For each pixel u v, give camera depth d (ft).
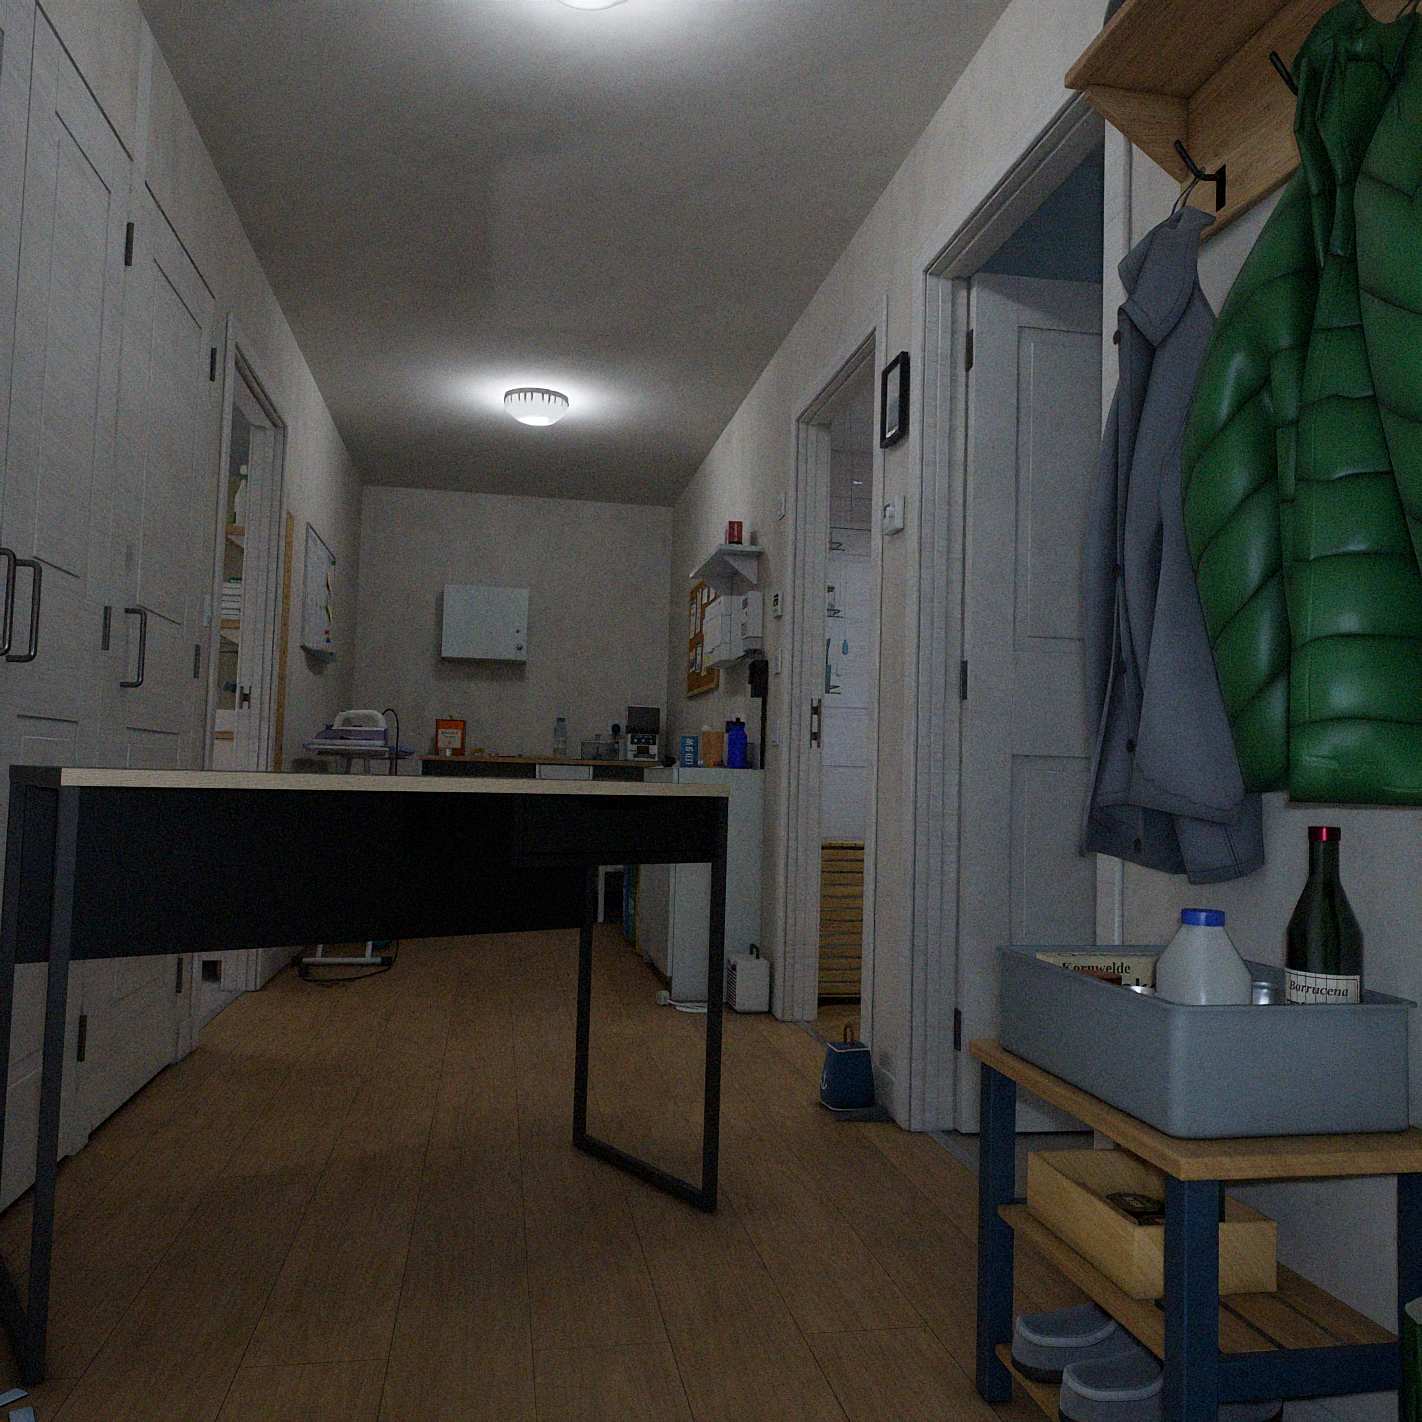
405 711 21.540
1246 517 4.201
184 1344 5.243
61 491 7.064
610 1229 6.712
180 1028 10.171
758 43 8.295
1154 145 5.496
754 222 10.967
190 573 10.030
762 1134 8.589
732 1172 7.742
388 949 16.819
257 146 9.876
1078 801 8.954
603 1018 12.503
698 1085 9.901
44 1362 4.886
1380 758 3.553
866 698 18.333
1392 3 4.258
